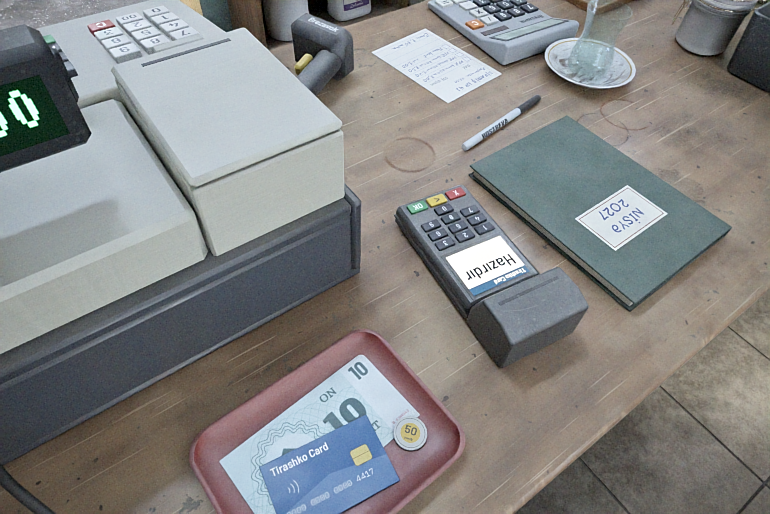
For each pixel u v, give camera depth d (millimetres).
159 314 360
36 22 2451
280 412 403
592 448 1325
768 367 1489
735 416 1394
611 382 435
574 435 406
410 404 411
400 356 441
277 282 418
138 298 349
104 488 368
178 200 337
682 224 528
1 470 323
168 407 406
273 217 379
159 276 350
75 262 306
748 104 691
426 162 593
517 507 374
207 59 395
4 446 356
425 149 607
